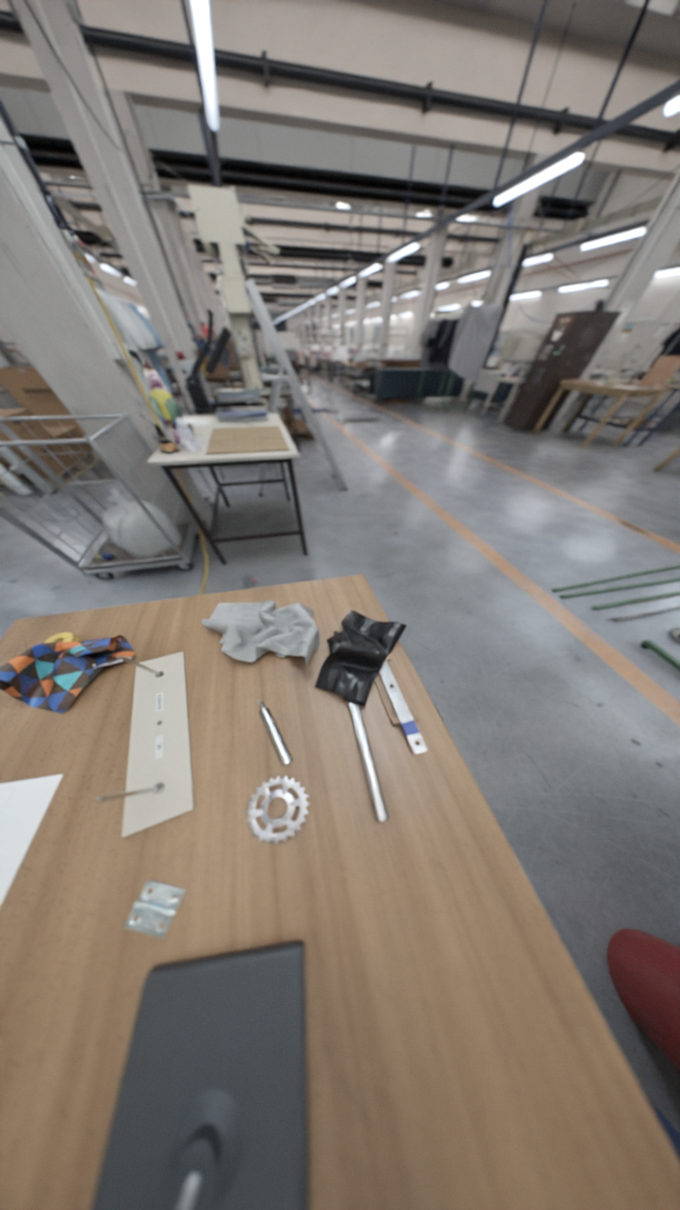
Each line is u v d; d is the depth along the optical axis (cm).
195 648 46.7
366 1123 18.4
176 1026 20.1
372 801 30.5
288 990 21.3
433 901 25.8
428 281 756.0
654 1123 18.5
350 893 26.1
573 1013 21.5
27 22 187.9
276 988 21.3
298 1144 17.2
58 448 284.3
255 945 23.8
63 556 147.1
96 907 25.3
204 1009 20.6
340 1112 18.7
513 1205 16.7
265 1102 18.1
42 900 25.6
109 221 257.7
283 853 28.1
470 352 511.7
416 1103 18.9
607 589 169.6
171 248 451.3
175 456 124.2
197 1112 17.7
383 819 29.1
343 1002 21.8
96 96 211.6
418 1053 20.2
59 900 25.6
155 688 40.9
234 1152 16.9
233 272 279.7
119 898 25.7
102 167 234.3
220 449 130.7
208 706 39.3
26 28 189.2
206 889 26.2
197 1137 16.8
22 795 31.4
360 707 39.4
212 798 31.4
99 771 33.3
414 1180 17.2
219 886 26.4
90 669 41.2
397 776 33.2
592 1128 18.4
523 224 505.9
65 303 109.5
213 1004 20.8
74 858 27.7
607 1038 20.8
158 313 312.9
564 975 22.8
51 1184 17.0
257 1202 16.0
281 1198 16.1
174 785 32.0
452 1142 18.0
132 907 25.3
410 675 43.3
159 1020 20.3
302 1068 19.0
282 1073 18.9
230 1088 18.5
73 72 203.2
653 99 236.9
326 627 50.5
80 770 33.3
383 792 32.0
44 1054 20.1
